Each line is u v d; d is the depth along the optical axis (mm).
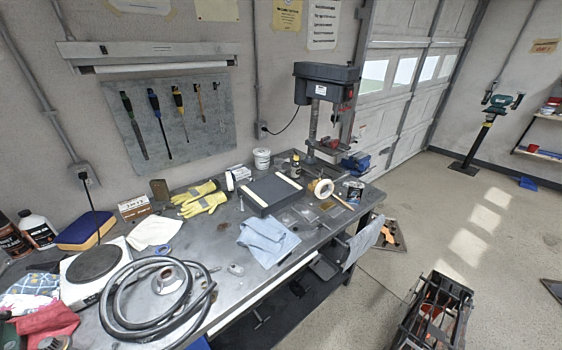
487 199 2676
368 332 1437
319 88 1138
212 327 676
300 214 1057
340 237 1975
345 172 1347
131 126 961
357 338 1407
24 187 841
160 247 867
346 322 1486
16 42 685
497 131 3104
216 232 959
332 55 1568
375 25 1681
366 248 1201
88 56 684
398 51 2032
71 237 858
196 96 1080
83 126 873
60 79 779
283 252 870
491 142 3193
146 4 835
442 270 1835
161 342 610
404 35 1991
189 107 1081
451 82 3250
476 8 2729
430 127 3572
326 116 1826
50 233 859
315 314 1527
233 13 1039
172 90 1000
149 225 954
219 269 806
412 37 2029
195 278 774
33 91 751
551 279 1754
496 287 1714
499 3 2700
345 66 1041
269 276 785
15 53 679
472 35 2917
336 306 1575
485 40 2896
